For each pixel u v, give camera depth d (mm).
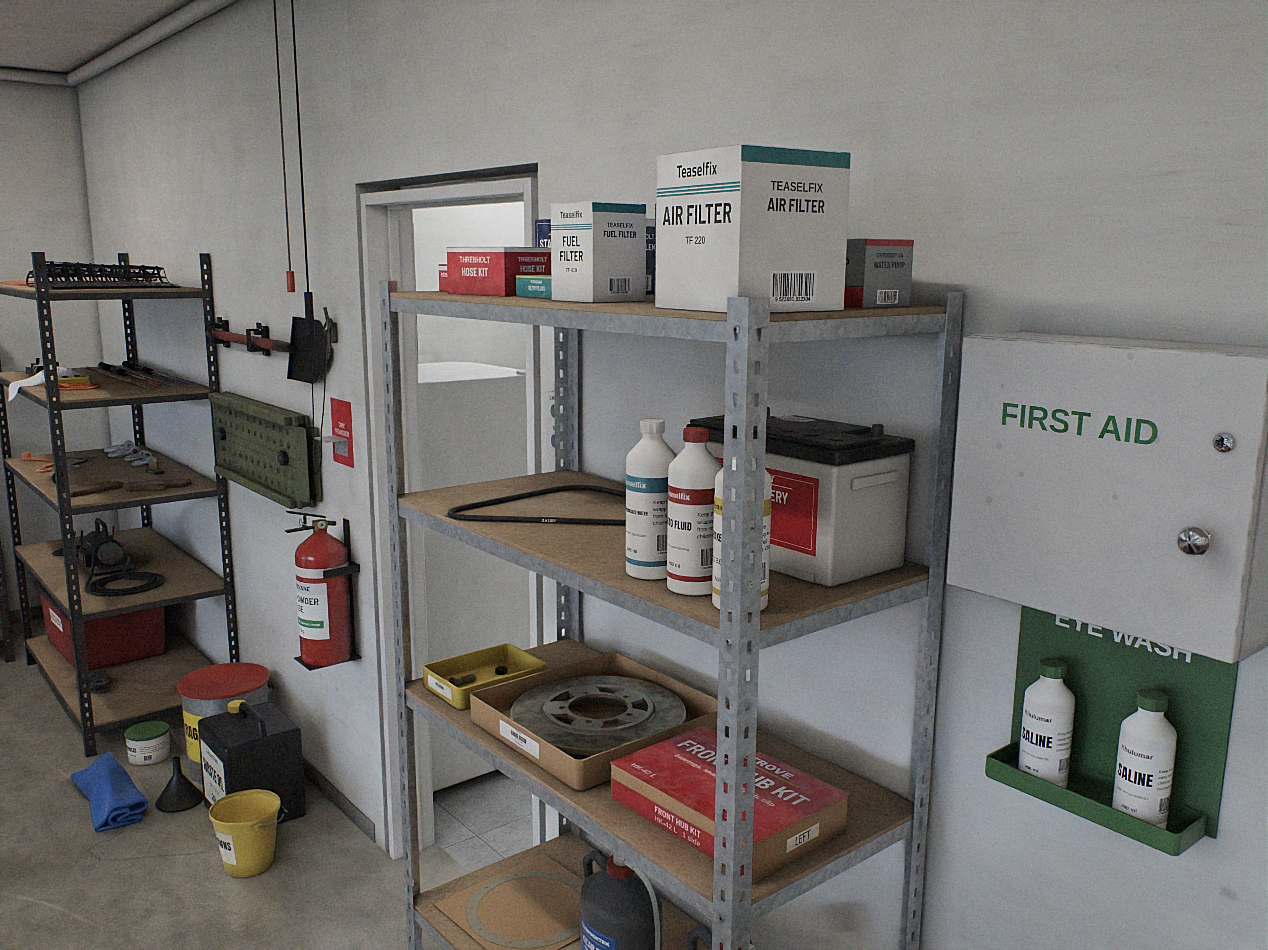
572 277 1511
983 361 1305
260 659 4025
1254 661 1223
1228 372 1086
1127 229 1276
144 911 2998
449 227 6527
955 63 1429
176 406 4483
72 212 5207
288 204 3275
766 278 1229
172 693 4197
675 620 1366
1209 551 1122
